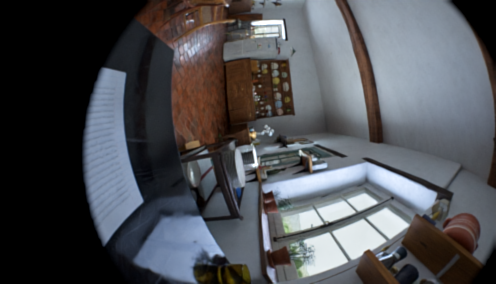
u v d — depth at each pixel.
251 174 1.751
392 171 1.314
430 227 0.371
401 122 2.059
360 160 1.808
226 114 3.864
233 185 0.835
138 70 0.089
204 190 0.988
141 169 0.125
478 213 0.339
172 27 0.653
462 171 0.932
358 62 2.394
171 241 0.150
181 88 1.297
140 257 0.058
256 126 4.674
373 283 0.328
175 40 0.822
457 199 0.618
